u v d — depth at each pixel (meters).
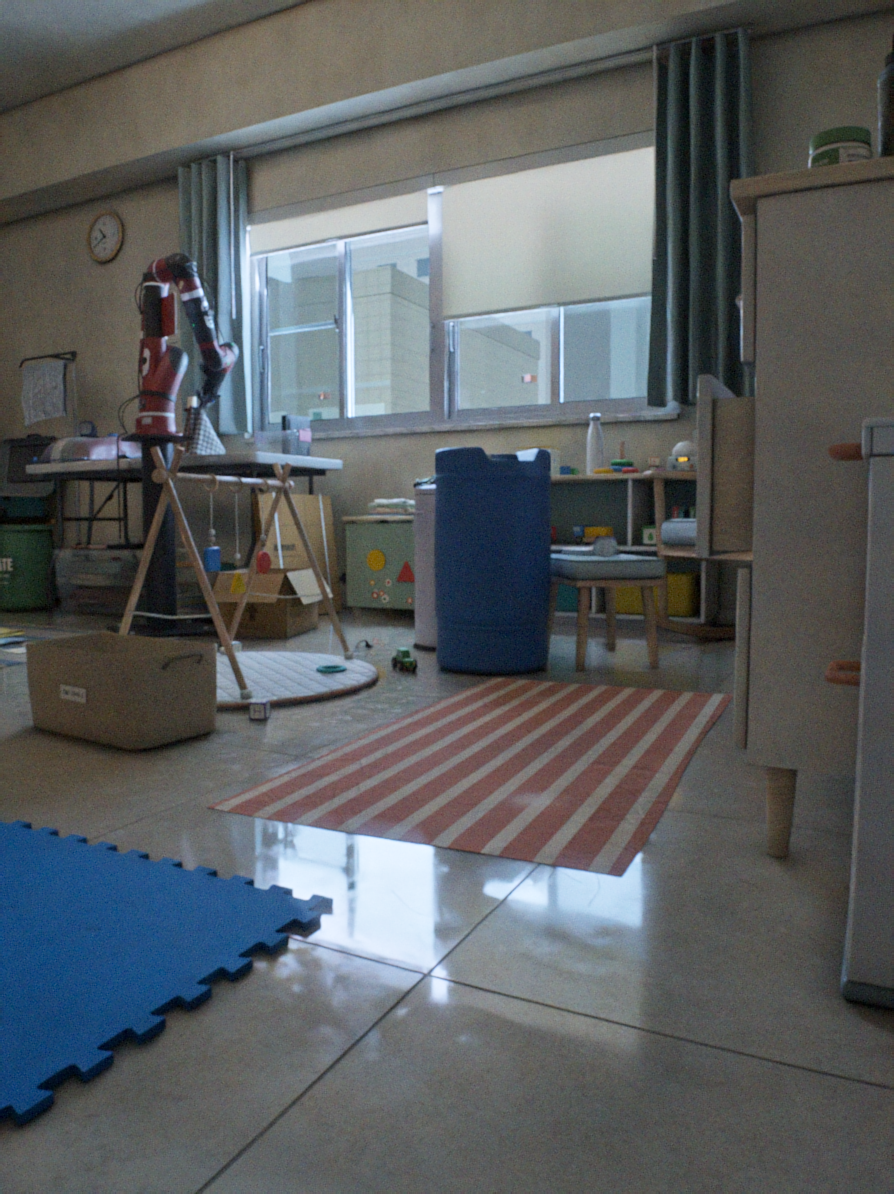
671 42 3.487
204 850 1.172
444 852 1.166
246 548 4.843
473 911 0.987
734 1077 0.679
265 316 4.800
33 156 4.996
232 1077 0.683
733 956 0.875
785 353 1.060
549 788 1.432
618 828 1.242
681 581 3.457
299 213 4.523
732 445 1.121
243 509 4.832
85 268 5.271
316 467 4.085
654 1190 0.560
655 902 1.006
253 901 0.990
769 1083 0.670
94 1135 0.612
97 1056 0.691
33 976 0.815
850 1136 0.606
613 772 1.521
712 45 3.508
